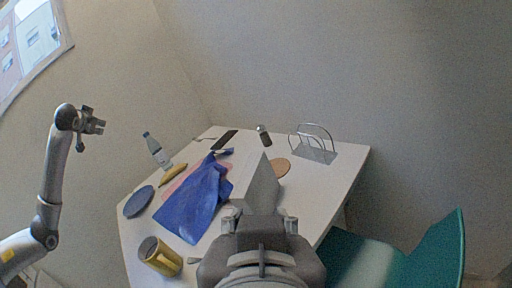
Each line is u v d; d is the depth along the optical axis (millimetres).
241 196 361
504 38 104
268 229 113
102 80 724
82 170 688
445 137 323
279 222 125
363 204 674
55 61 511
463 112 261
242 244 110
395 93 374
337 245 554
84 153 695
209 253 114
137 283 368
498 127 192
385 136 457
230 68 737
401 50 308
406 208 523
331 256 536
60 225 567
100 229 747
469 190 309
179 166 810
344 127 542
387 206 586
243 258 101
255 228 114
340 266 496
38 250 165
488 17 115
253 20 519
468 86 227
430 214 453
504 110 166
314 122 615
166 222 548
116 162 822
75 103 637
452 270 137
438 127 328
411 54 296
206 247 430
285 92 623
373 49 353
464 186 320
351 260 493
